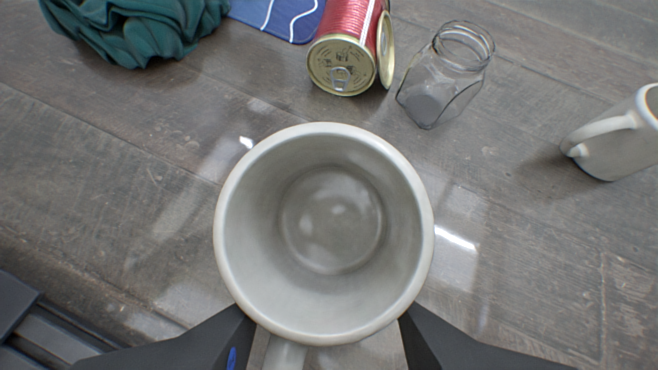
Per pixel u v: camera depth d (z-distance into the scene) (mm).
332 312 114
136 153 311
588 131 305
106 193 290
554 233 321
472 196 331
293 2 436
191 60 372
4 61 343
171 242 277
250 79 369
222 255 98
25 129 310
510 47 447
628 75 447
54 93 332
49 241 266
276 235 171
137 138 319
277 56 390
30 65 344
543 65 437
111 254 267
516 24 472
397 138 354
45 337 203
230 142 328
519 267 301
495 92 403
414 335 98
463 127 371
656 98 319
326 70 345
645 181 365
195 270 268
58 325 209
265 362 108
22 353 200
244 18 411
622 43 480
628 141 305
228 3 402
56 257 261
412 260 101
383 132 355
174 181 302
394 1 465
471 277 292
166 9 330
